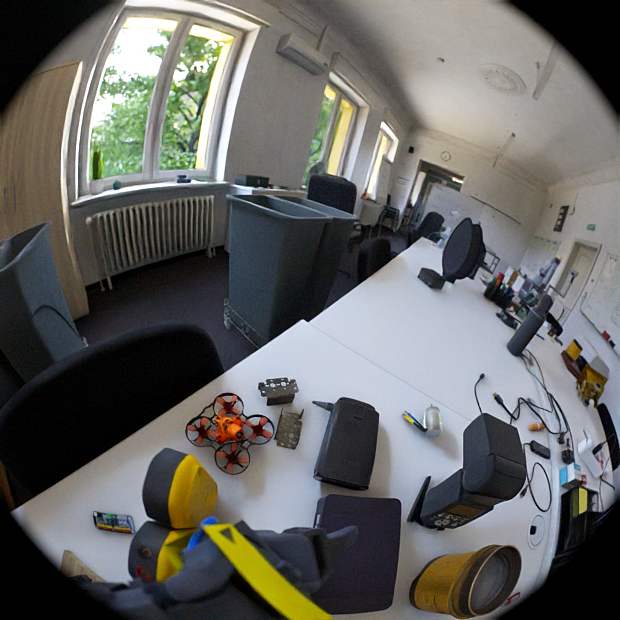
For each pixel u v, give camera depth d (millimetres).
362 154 3751
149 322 1272
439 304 772
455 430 310
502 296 970
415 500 202
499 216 4264
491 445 143
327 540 89
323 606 63
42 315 341
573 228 1783
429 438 295
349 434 257
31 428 78
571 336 1491
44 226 349
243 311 1204
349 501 179
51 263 442
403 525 171
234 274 1147
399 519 159
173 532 71
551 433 269
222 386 311
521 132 1809
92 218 1028
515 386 444
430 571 91
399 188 5819
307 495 204
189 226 1866
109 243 1236
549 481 162
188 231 1891
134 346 234
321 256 1086
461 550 116
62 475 98
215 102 1482
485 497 114
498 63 679
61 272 791
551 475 173
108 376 205
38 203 453
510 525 120
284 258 859
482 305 925
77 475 105
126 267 1487
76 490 87
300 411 308
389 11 667
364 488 202
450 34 668
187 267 1974
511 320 839
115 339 222
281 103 1839
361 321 554
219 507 166
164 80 922
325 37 1338
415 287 849
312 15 964
